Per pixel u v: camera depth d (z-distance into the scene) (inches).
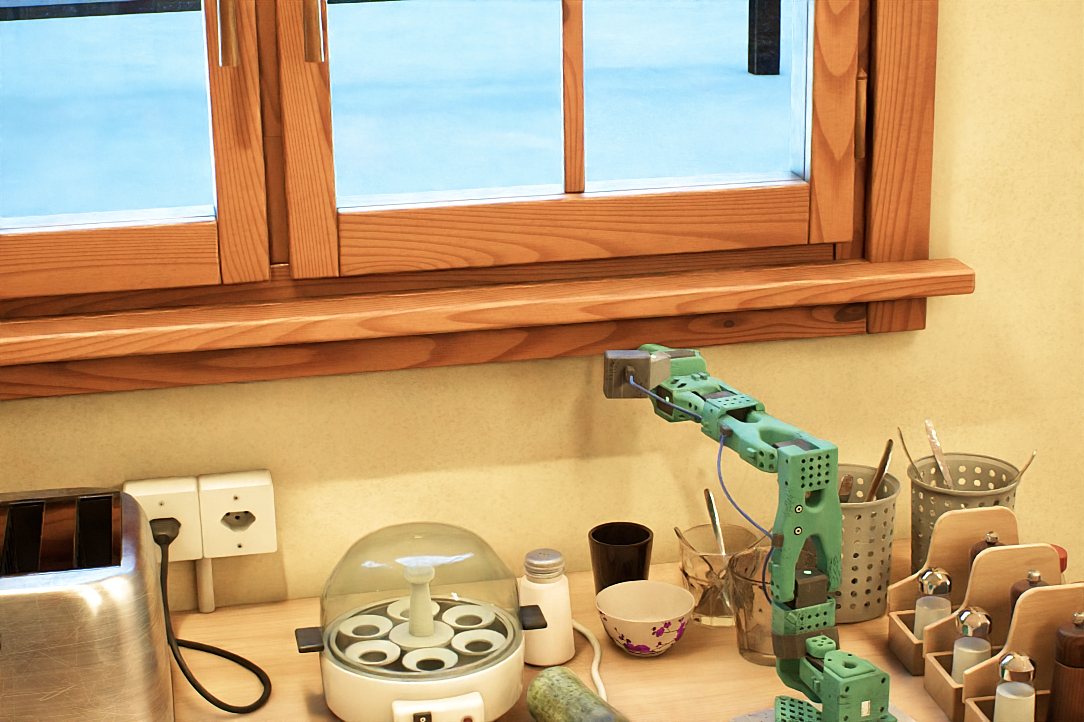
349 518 81.99
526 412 82.22
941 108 82.04
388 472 81.75
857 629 78.78
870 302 82.65
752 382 83.89
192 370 77.69
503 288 79.20
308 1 72.12
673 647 77.53
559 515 83.87
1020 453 87.51
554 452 82.99
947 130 82.38
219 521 78.96
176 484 79.08
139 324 75.04
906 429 86.02
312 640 71.24
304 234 76.70
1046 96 82.84
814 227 80.90
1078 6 81.96
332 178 76.30
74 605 65.59
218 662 76.86
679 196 79.34
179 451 79.68
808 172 80.48
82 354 74.33
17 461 78.45
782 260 82.06
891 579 83.35
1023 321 85.66
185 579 81.31
